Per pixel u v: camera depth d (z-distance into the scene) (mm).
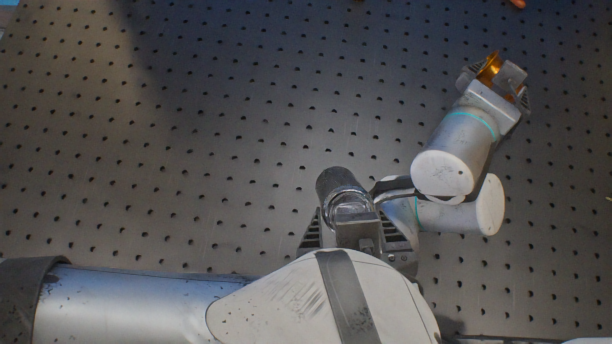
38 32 1147
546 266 935
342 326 222
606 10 1181
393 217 733
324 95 1078
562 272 931
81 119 1056
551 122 1056
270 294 226
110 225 966
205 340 205
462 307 907
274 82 1091
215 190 995
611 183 1002
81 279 208
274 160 1020
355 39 1136
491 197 709
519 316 900
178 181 1002
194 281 234
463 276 929
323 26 1150
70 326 185
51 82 1093
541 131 1048
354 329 222
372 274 261
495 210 719
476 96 719
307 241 527
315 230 548
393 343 228
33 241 952
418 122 1054
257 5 1173
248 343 208
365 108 1067
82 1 1182
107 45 1130
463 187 657
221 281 240
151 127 1060
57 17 1164
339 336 219
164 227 965
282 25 1150
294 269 245
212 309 218
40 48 1129
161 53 1121
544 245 951
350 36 1139
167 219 971
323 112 1062
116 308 199
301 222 970
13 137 1040
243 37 1137
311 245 531
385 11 1168
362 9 1170
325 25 1151
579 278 926
